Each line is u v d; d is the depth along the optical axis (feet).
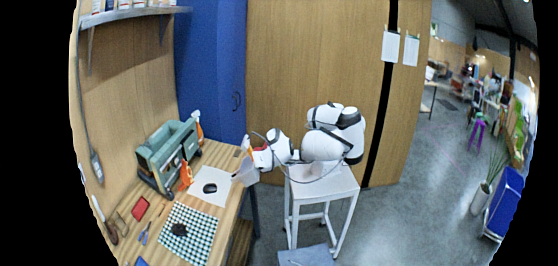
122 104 1.791
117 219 0.797
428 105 16.735
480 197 3.377
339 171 3.755
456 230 3.449
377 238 4.616
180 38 3.568
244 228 4.215
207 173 2.984
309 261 2.393
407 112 6.288
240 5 4.825
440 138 10.371
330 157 2.284
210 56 3.668
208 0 3.405
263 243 4.439
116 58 1.584
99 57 1.069
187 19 3.478
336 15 5.599
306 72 5.986
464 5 29.786
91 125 0.772
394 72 5.962
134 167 1.950
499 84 18.756
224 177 3.026
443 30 32.985
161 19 2.937
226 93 4.360
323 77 6.017
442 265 2.457
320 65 5.936
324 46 5.809
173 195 2.121
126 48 1.868
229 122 4.621
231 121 4.778
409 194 6.284
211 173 3.019
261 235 4.709
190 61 3.689
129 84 2.024
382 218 5.406
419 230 4.389
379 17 5.578
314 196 3.112
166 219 1.666
